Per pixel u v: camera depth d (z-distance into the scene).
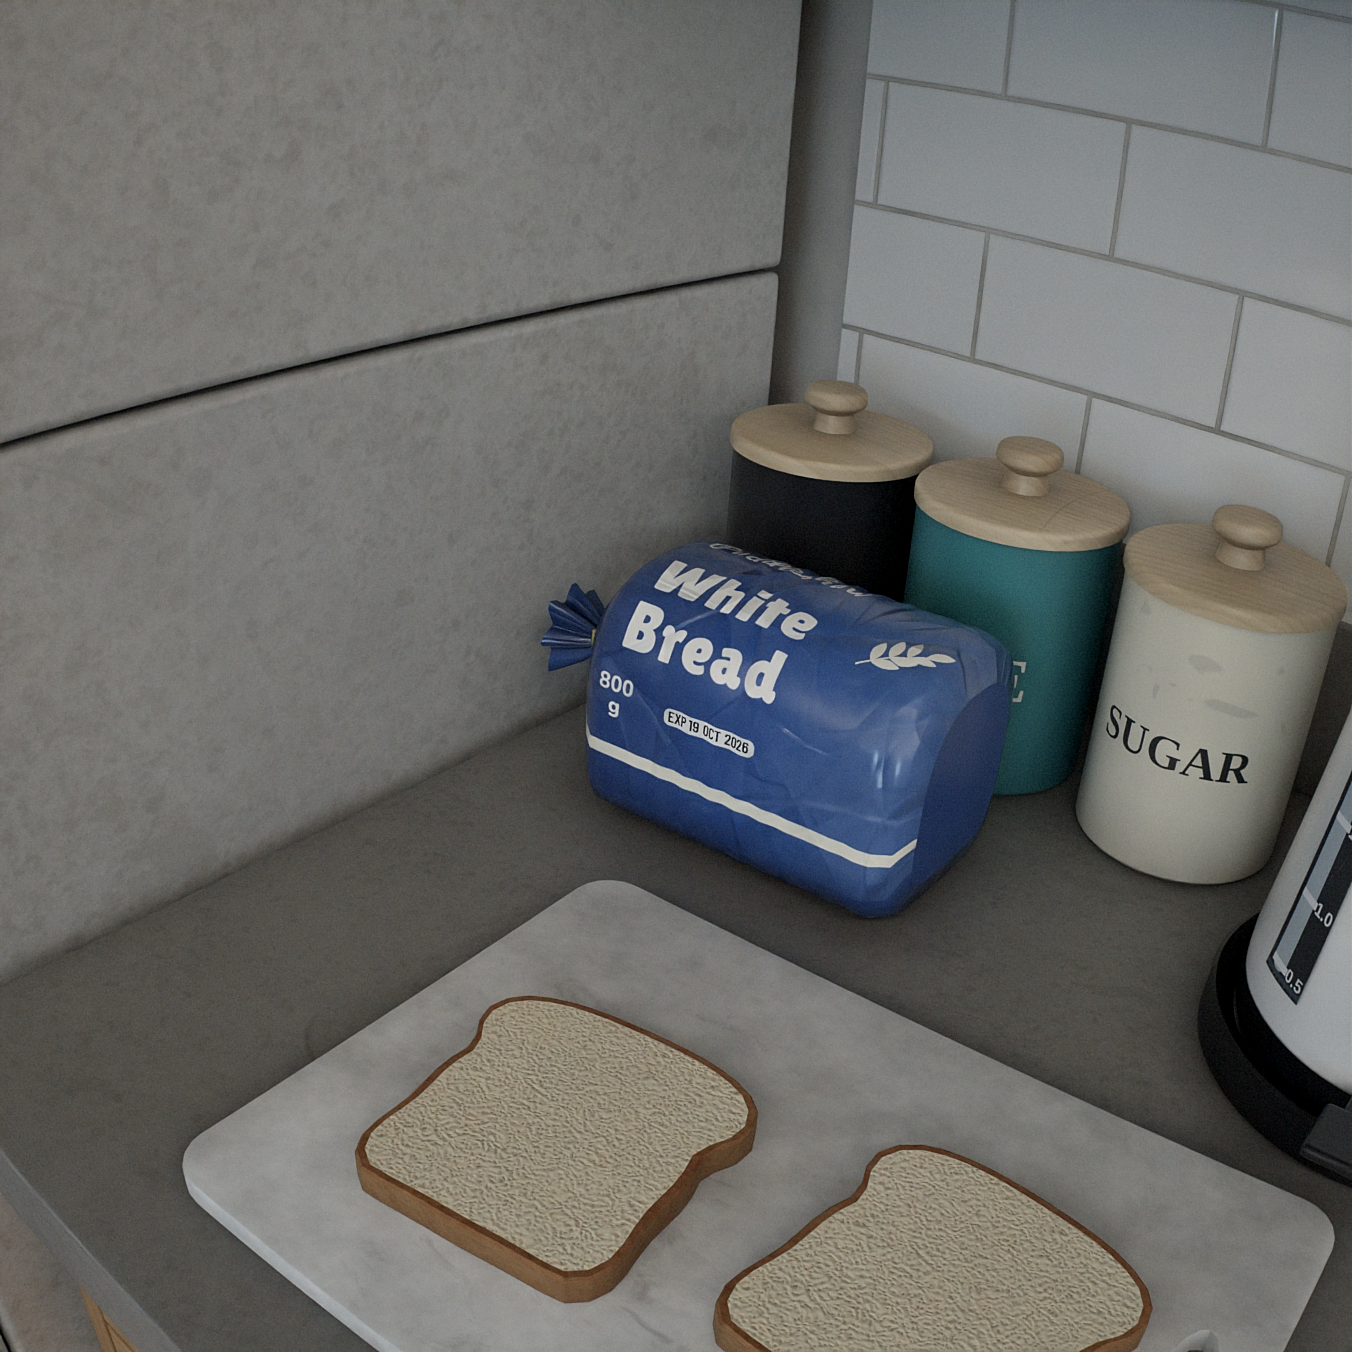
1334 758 0.515
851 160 0.824
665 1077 0.501
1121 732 0.661
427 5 0.564
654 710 0.640
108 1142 0.475
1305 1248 0.449
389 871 0.639
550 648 0.781
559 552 0.759
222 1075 0.514
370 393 0.622
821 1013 0.557
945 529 0.684
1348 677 0.710
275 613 0.623
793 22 0.751
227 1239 0.444
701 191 0.744
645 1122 0.480
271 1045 0.532
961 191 0.774
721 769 0.628
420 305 0.626
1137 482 0.765
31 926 0.569
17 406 0.489
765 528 0.752
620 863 0.657
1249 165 0.664
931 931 0.626
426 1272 0.429
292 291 0.569
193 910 0.601
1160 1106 0.531
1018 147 0.743
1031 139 0.736
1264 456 0.713
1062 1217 0.448
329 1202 0.451
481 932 0.605
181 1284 0.424
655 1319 0.420
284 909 0.607
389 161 0.582
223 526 0.585
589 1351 0.407
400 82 0.570
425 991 0.552
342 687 0.670
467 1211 0.438
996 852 0.684
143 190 0.497
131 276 0.507
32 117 0.449
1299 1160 0.500
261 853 0.664
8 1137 0.469
